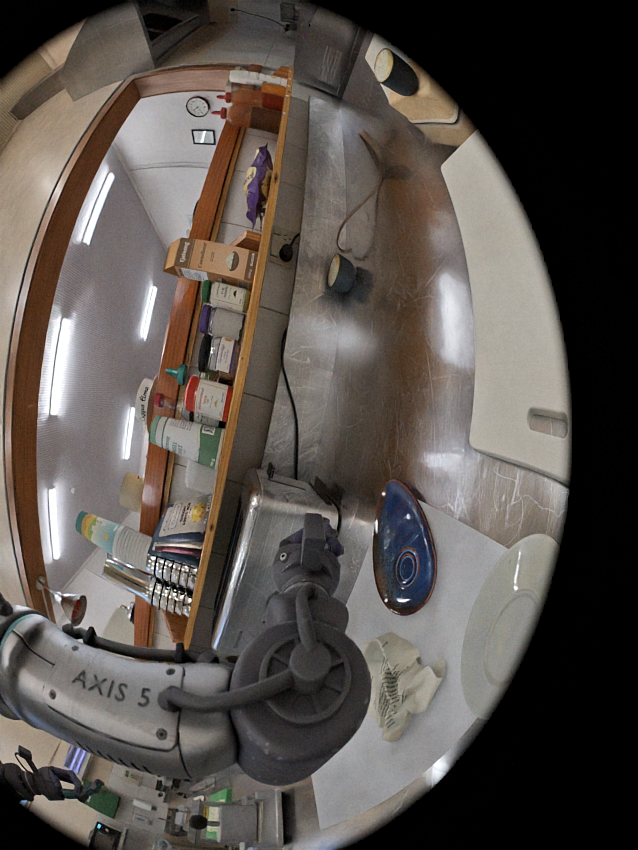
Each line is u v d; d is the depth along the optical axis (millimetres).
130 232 3509
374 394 340
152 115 1504
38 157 523
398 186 206
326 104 380
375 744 83
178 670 71
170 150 2189
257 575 402
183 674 69
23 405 740
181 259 421
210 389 447
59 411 2936
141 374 6010
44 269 657
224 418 459
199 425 479
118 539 546
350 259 466
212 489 532
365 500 318
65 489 3352
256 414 619
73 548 3727
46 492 2818
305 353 547
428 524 161
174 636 535
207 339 447
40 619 75
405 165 161
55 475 3025
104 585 3943
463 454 131
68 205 628
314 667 51
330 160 448
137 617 710
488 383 90
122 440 5583
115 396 4761
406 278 241
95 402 3975
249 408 618
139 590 560
